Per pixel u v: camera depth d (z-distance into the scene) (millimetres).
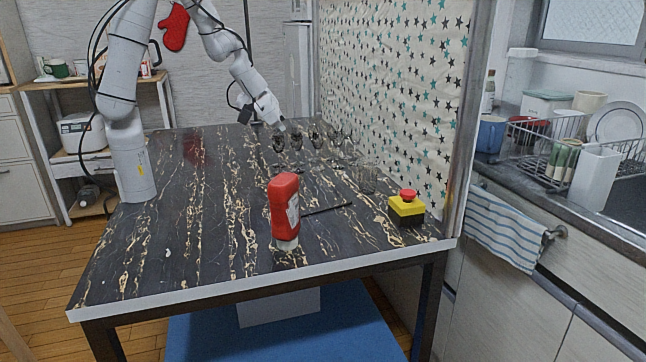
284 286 761
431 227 875
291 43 2186
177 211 962
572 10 1229
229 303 738
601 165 665
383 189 1072
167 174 1194
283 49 2602
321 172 1195
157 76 2119
